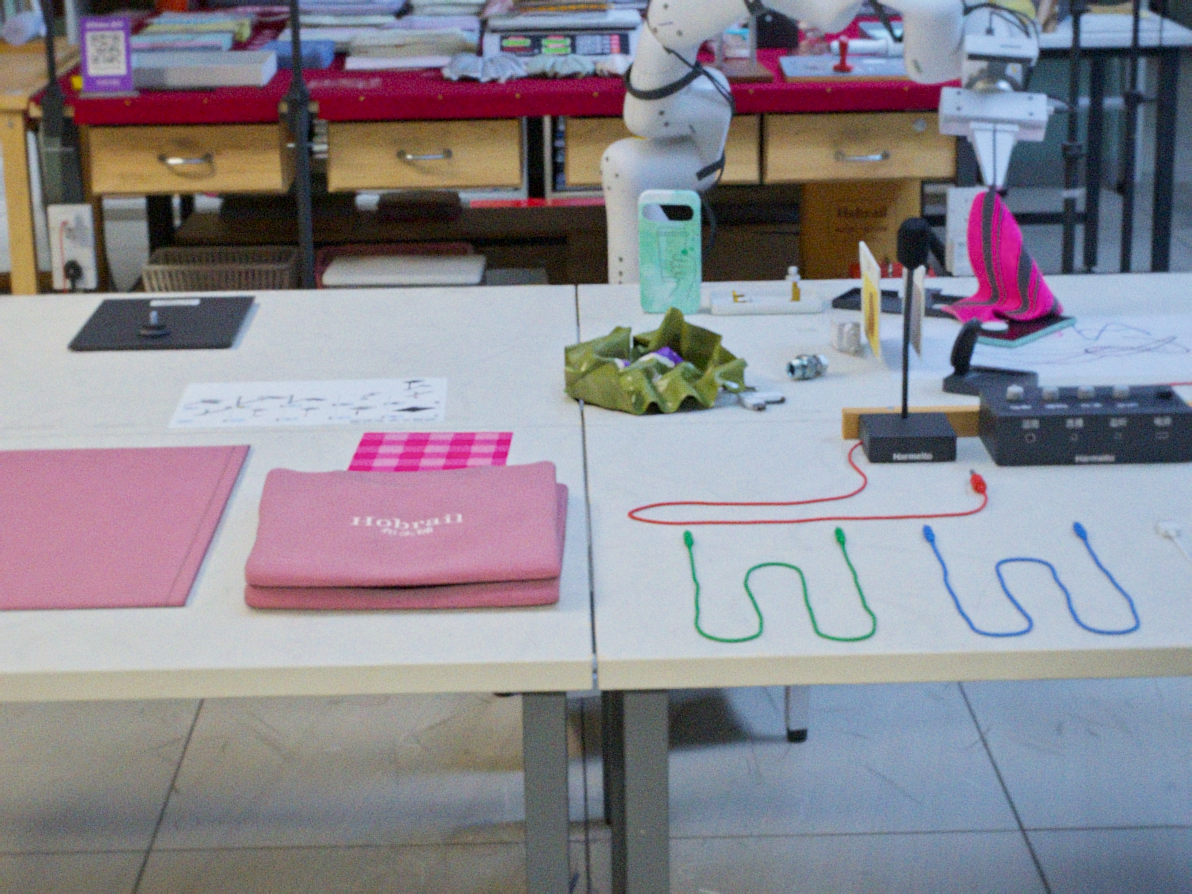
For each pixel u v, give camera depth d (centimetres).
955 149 525.7
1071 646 201.1
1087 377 283.5
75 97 514.4
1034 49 312.9
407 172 524.6
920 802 355.6
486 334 308.1
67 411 275.9
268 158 523.1
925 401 274.5
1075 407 250.2
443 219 668.3
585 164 524.9
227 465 252.8
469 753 375.3
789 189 653.7
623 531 231.7
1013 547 225.5
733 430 264.4
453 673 200.3
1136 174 828.6
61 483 247.8
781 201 654.6
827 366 285.1
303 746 378.7
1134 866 334.7
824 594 214.0
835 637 203.0
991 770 366.1
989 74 316.2
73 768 371.9
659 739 205.7
